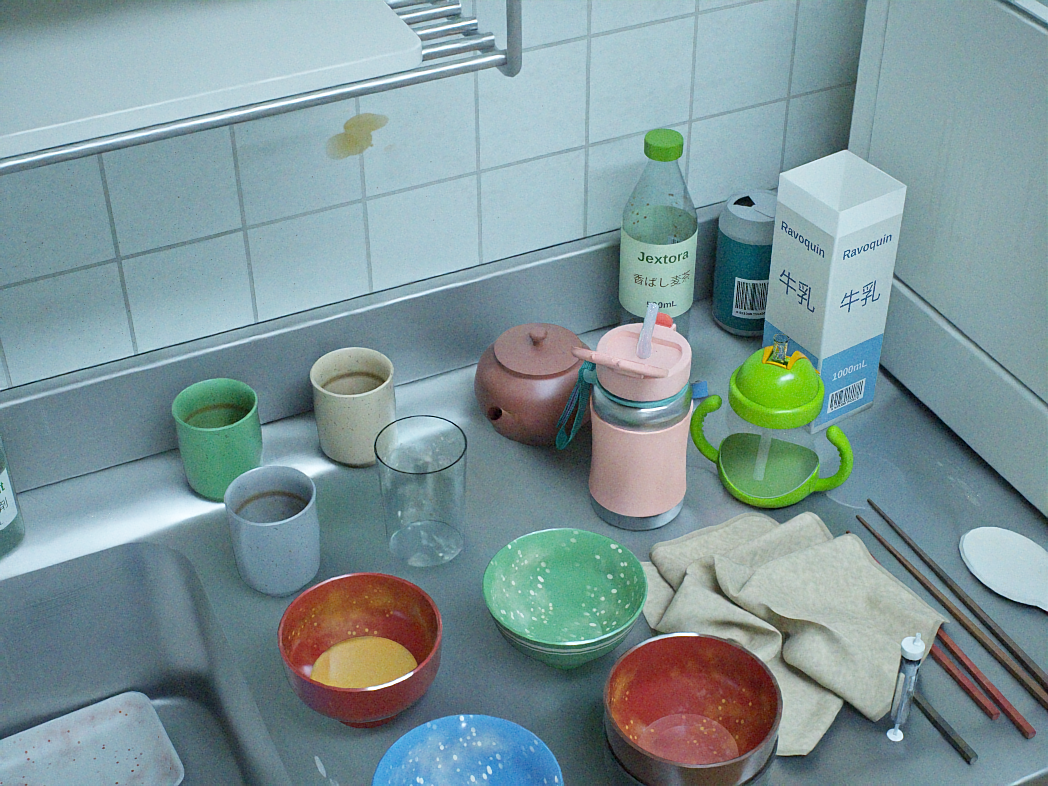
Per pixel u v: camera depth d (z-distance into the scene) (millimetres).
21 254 1205
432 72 1009
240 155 1238
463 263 1389
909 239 1322
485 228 1378
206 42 1007
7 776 1298
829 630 1122
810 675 1123
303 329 1332
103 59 990
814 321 1295
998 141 1186
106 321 1269
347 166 1285
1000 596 1203
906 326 1360
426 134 1300
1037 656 1156
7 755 1304
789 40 1407
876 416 1373
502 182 1359
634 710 1044
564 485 1306
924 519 1271
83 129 933
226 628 1183
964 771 1075
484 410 1326
